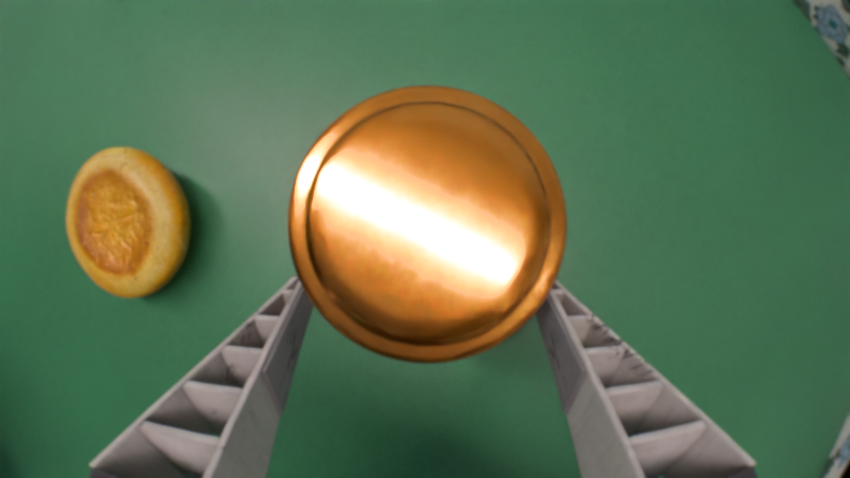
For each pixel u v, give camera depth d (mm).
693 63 183
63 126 181
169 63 183
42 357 171
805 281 174
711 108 181
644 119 180
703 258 176
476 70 182
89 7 187
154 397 170
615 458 58
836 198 179
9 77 185
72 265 175
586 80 182
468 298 89
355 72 182
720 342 172
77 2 188
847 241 176
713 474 53
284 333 90
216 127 180
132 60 183
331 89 181
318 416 171
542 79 182
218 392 69
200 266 175
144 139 180
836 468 126
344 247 89
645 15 185
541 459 169
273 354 82
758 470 165
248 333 91
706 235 176
